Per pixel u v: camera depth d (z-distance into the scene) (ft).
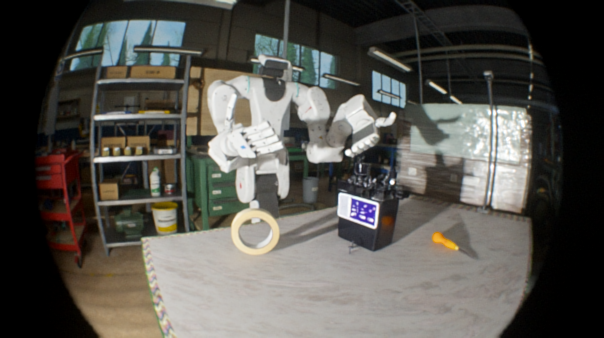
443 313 0.966
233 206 6.575
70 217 3.578
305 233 2.269
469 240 1.878
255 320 1.034
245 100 8.525
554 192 6.172
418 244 1.944
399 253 1.803
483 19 12.984
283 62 3.339
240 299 1.203
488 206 3.088
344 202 2.087
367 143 1.924
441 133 3.812
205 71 7.455
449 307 1.004
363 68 25.388
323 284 1.410
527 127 2.391
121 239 5.430
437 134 3.878
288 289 1.346
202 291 1.223
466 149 3.431
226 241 1.979
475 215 2.597
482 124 3.141
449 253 1.689
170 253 1.617
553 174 6.869
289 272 1.552
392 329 0.934
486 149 3.116
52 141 8.484
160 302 1.023
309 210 8.631
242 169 3.588
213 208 6.210
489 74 2.471
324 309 1.153
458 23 15.076
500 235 1.835
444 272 1.409
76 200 4.765
